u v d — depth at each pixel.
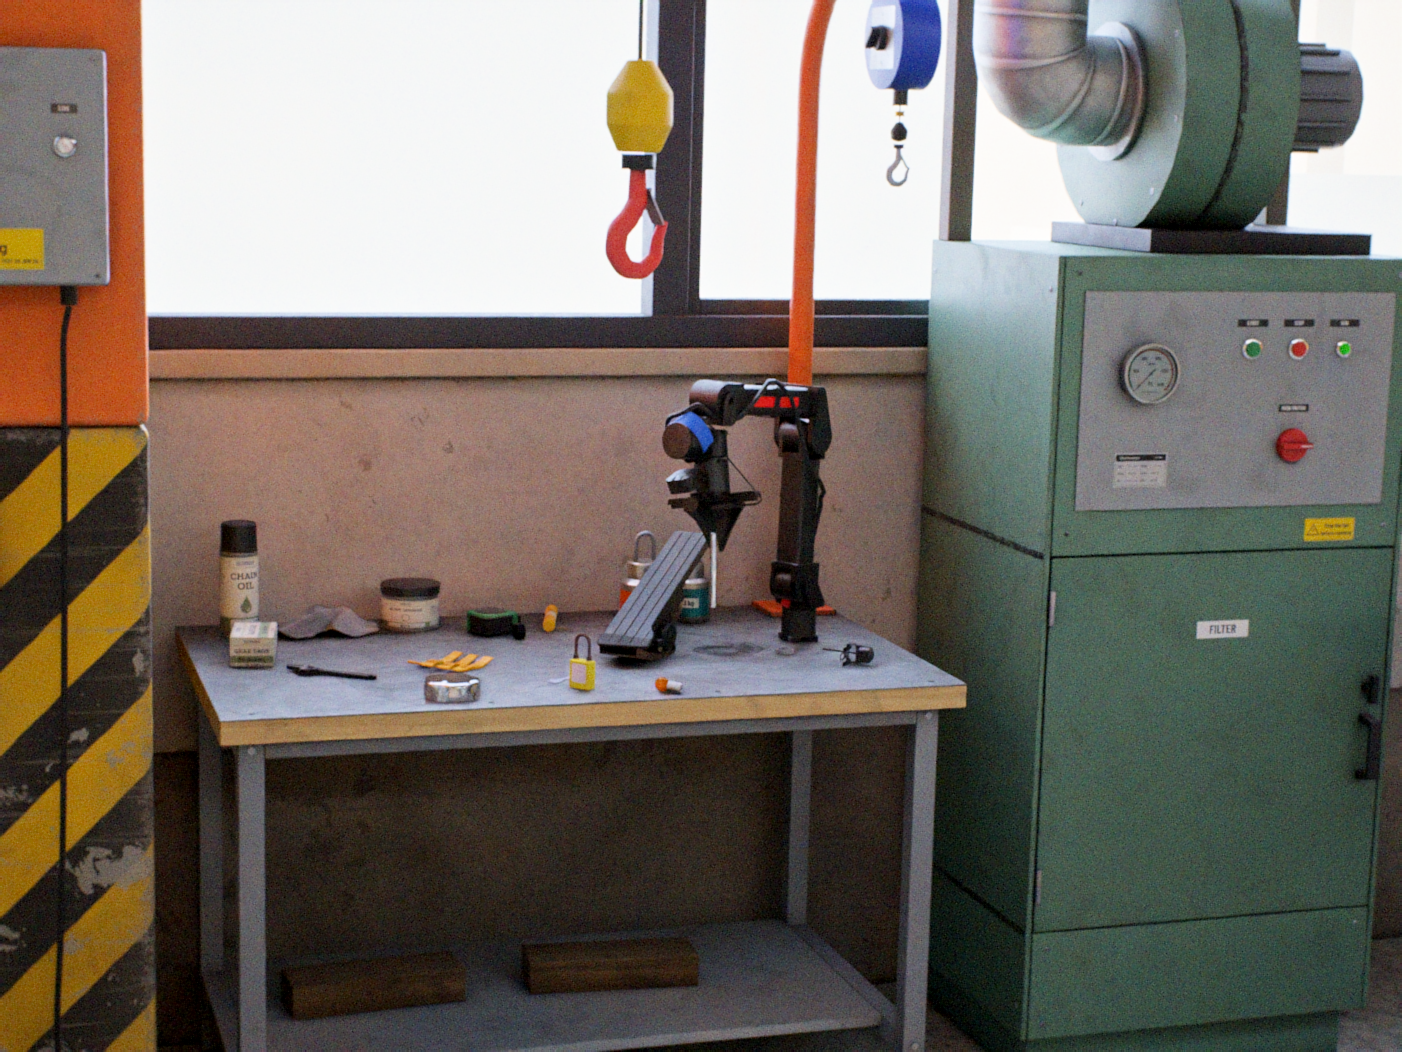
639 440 4.485
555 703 3.743
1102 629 4.177
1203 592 4.225
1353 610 4.324
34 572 3.429
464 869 4.521
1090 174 4.424
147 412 3.449
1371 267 4.219
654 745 4.595
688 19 4.371
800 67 4.347
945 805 4.558
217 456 4.255
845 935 4.785
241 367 4.207
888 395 4.621
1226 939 4.358
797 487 4.180
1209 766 4.287
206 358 4.187
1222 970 4.367
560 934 4.601
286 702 3.706
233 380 4.242
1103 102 4.212
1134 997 4.320
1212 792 4.298
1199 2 4.114
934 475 4.567
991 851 4.362
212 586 4.291
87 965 3.545
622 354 4.412
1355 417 4.255
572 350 4.384
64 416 3.348
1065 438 4.095
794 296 4.414
